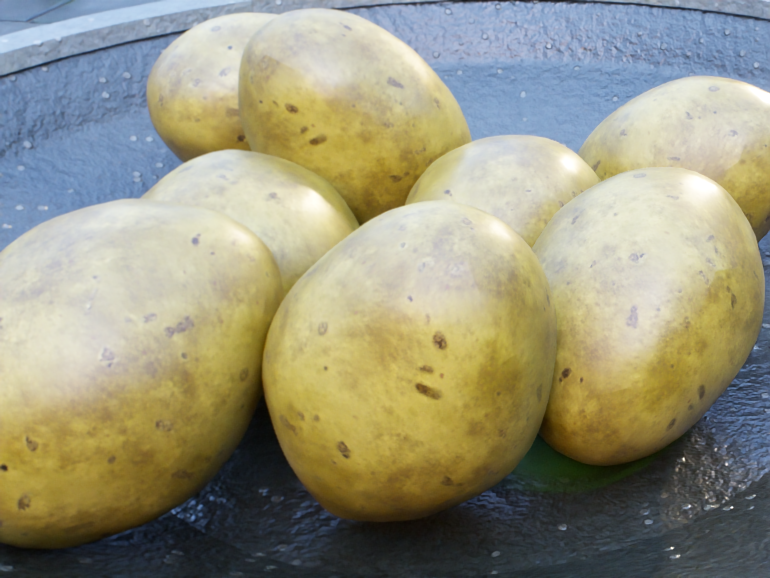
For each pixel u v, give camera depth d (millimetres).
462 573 324
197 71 434
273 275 311
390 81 405
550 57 569
